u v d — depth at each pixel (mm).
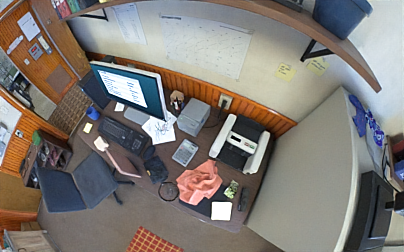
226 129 717
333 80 345
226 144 769
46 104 1961
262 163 780
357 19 74
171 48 649
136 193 1343
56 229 930
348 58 115
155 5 435
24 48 728
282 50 396
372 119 236
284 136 774
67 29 522
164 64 791
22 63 819
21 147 768
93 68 626
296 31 304
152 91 591
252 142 711
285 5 173
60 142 1387
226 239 1123
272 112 688
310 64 367
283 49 390
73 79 2107
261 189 745
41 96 2107
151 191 710
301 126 599
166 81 950
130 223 1179
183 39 566
